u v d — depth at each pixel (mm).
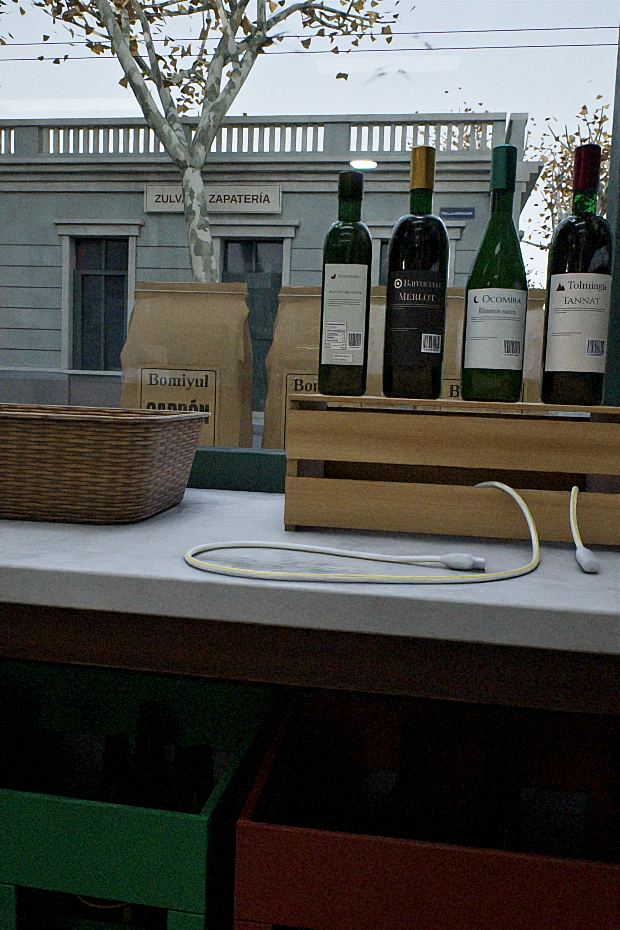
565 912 645
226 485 1171
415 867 660
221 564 680
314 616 614
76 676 1026
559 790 1017
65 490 832
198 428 1008
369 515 831
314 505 839
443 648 609
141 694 1012
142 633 646
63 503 836
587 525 802
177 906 694
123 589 637
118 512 837
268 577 630
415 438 818
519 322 902
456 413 1060
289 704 937
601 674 592
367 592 608
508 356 900
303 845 671
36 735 1126
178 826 687
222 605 625
